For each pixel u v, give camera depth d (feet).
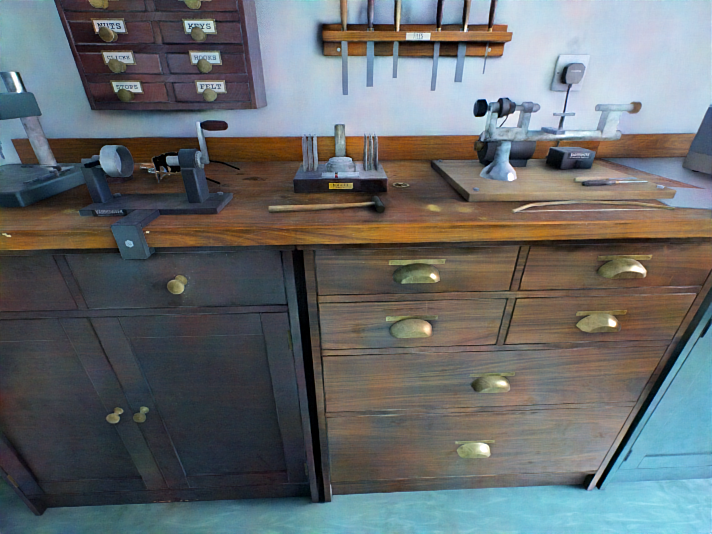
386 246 1.963
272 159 3.285
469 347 2.414
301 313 2.364
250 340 2.332
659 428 2.953
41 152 2.631
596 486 3.426
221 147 3.213
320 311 2.211
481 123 3.258
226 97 2.682
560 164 2.717
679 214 1.962
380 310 2.227
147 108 2.697
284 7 2.771
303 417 2.696
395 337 2.342
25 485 2.972
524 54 2.999
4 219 1.910
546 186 2.279
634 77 3.122
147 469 2.934
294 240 1.857
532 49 2.983
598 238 1.929
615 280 2.190
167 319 2.192
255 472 3.036
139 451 2.814
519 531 3.088
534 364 2.521
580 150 2.709
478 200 2.169
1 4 2.689
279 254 2.003
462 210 2.021
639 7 2.869
